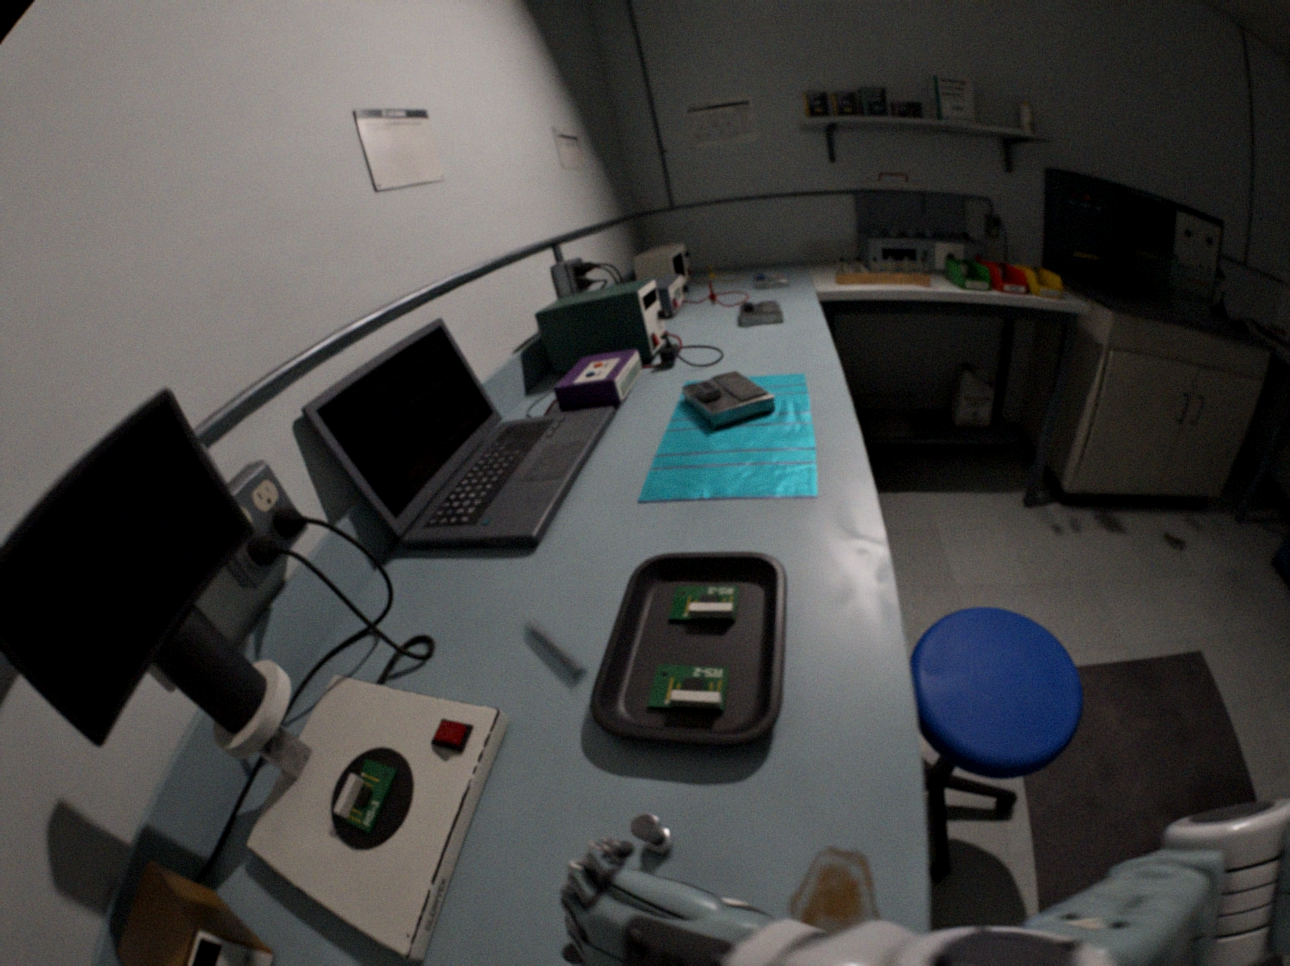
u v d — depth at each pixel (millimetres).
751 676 370
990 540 1607
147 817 207
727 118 1367
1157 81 614
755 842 274
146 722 246
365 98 413
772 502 538
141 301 218
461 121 645
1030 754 545
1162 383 1128
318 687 433
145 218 185
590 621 449
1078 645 1188
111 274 171
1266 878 58
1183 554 1293
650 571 466
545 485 618
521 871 276
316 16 243
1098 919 77
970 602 1423
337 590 386
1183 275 1105
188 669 163
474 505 617
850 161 1406
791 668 372
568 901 158
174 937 127
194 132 190
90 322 165
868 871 242
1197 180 836
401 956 208
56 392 145
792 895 242
